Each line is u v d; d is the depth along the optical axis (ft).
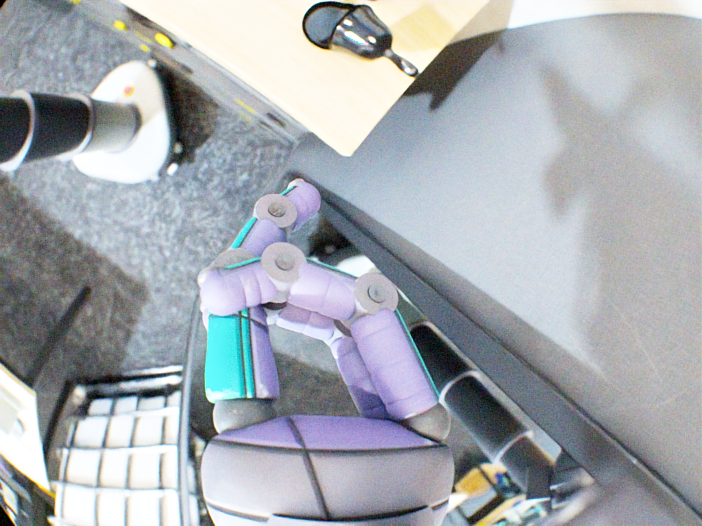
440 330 0.724
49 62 1.944
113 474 2.278
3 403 1.081
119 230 3.395
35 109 0.760
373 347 0.232
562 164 0.738
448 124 1.304
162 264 3.813
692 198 0.404
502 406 0.510
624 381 0.398
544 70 0.978
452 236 0.939
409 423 0.211
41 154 1.002
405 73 0.762
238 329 0.207
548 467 0.380
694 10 0.378
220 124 3.522
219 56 0.750
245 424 0.176
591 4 0.865
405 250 1.077
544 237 0.689
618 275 0.501
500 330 0.662
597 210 0.601
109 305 3.617
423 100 1.657
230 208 3.963
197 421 1.634
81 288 3.333
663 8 0.537
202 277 0.205
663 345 0.367
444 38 0.977
